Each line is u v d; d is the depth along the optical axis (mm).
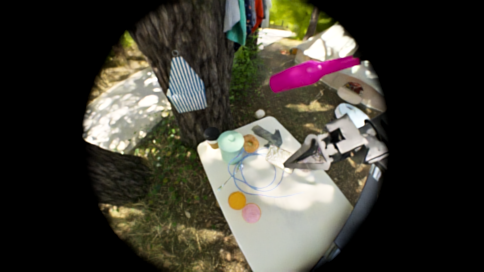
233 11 421
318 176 409
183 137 1127
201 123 810
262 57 3532
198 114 742
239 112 1662
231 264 640
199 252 659
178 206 855
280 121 1565
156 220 742
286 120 1581
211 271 583
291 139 523
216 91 680
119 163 717
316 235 283
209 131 409
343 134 88
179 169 1097
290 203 353
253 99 1876
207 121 807
